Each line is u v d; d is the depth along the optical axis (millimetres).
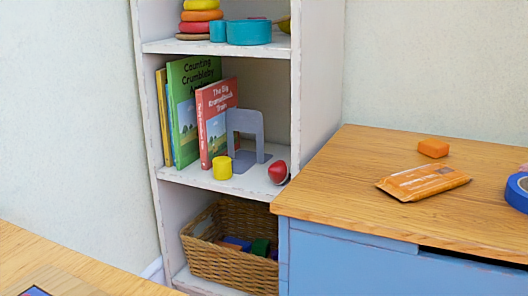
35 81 650
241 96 1063
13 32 597
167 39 870
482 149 785
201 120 876
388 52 893
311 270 640
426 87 883
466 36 810
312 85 753
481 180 660
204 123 879
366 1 875
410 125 928
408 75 892
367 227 555
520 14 749
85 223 797
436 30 833
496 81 813
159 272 1020
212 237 1127
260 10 960
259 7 958
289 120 1027
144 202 957
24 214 663
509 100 814
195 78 920
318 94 792
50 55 669
